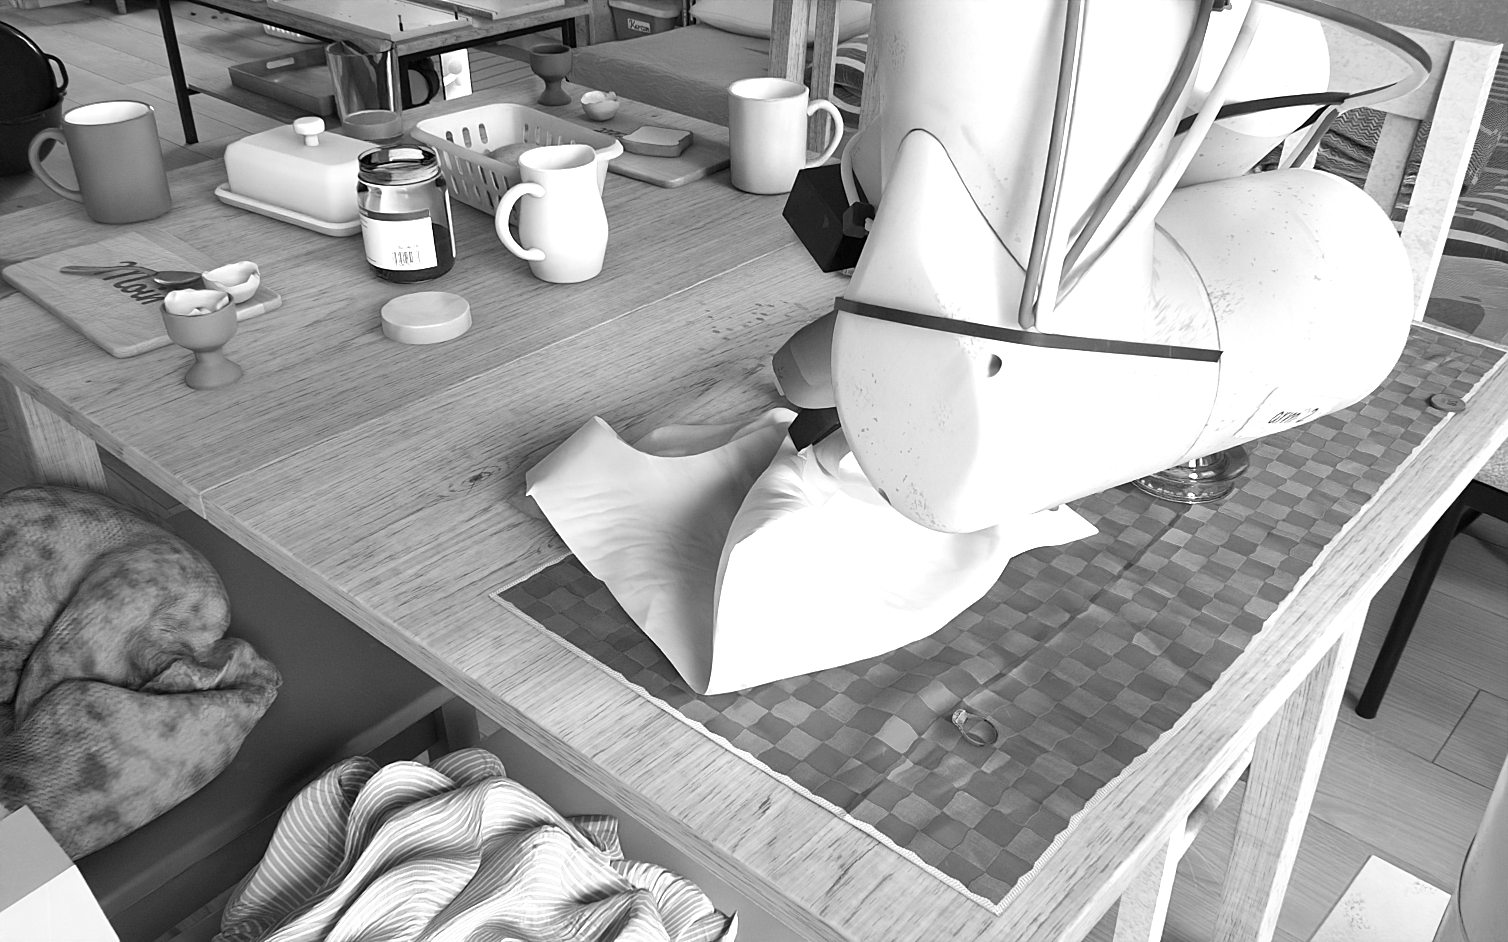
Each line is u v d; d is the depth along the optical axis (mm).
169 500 2256
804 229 704
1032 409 412
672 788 655
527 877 844
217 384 995
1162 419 449
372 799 907
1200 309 450
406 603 778
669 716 698
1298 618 775
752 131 1326
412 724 1182
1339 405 527
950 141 418
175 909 1034
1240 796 1701
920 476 449
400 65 3035
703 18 3098
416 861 834
